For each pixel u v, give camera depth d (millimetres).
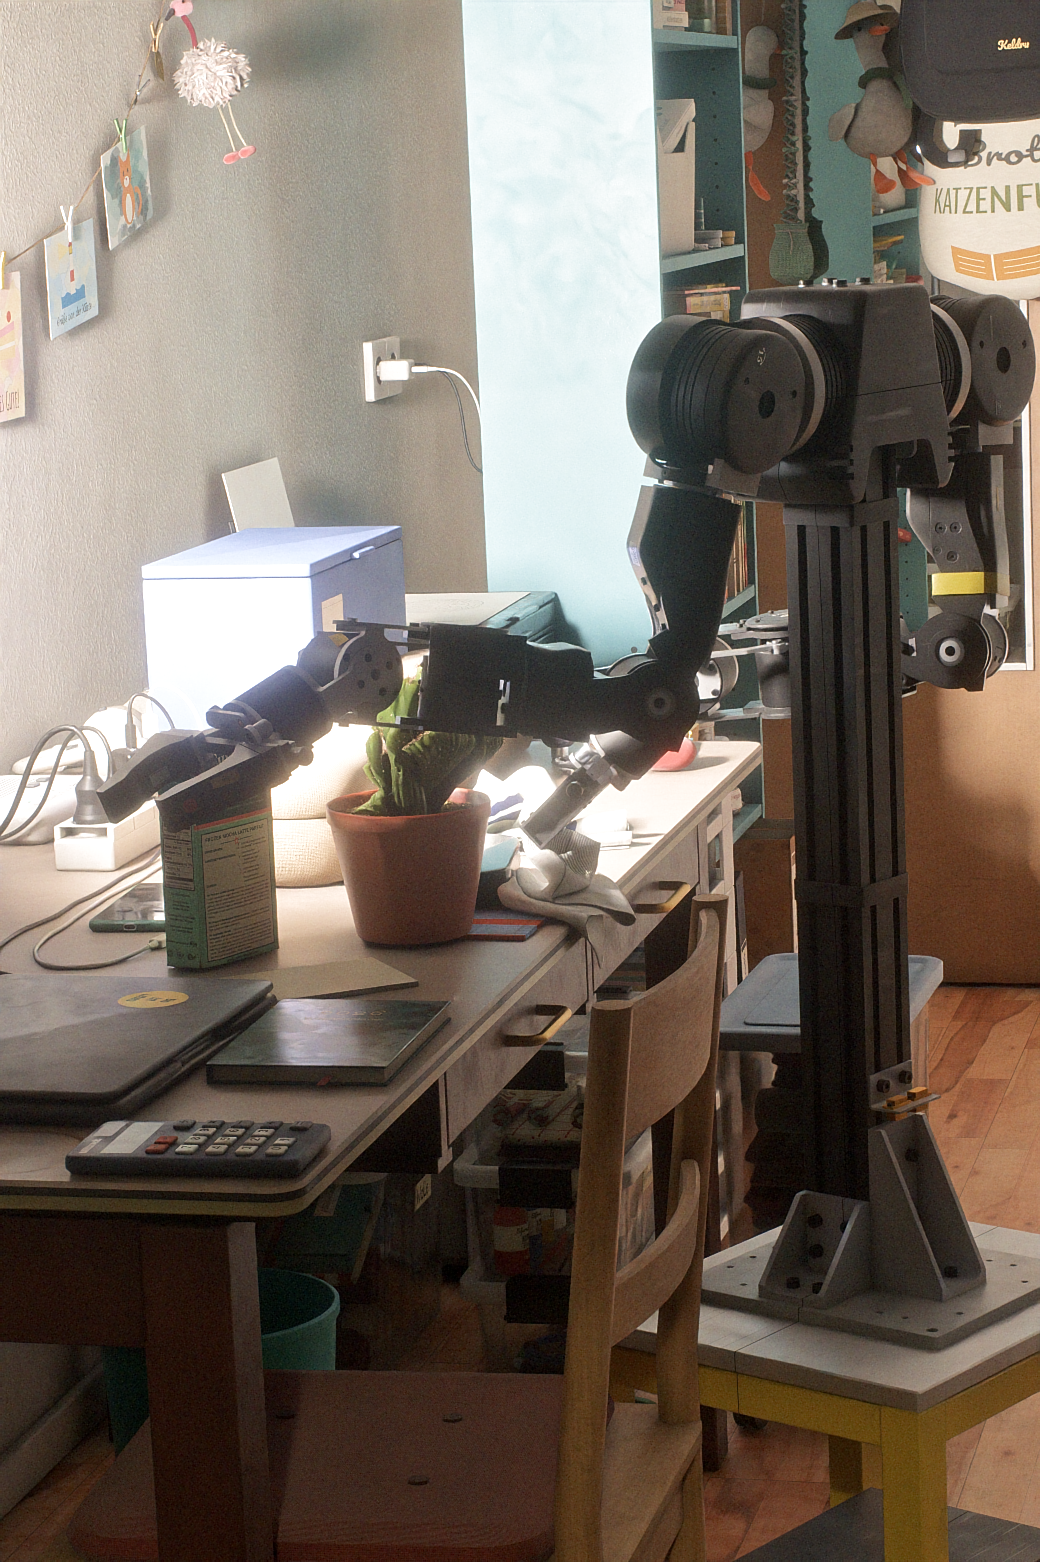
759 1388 2673
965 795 5739
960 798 5742
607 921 3153
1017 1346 2676
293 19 4682
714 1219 3726
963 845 5754
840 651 2717
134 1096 2374
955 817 5749
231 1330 2235
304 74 4727
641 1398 3625
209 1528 2260
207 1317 2235
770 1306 2758
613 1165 2249
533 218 4531
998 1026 5540
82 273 3926
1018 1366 2683
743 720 5183
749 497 2691
